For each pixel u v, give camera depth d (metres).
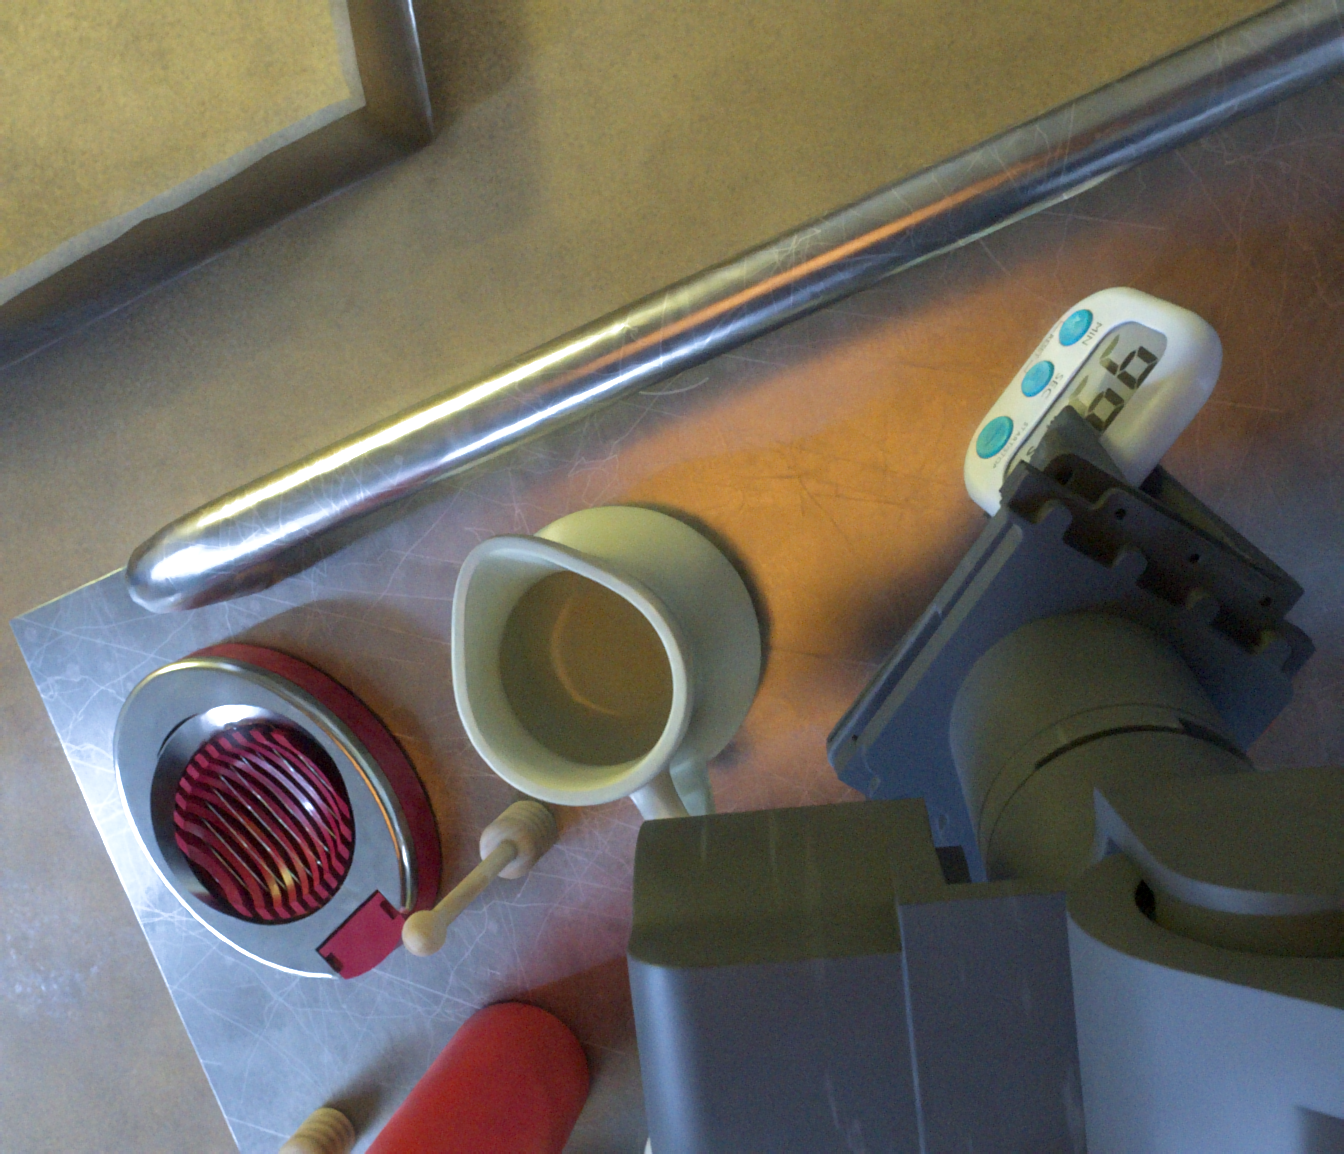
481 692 0.406
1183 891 0.166
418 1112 0.416
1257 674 0.314
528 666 0.469
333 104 1.236
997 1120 0.210
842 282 0.344
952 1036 0.210
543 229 1.373
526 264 1.380
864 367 0.445
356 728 0.477
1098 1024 0.168
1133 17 1.245
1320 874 0.160
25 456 1.515
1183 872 0.166
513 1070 0.447
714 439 0.458
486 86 1.368
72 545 1.516
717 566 0.436
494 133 1.372
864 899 0.231
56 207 1.300
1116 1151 0.167
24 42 1.288
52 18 1.279
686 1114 0.217
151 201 1.284
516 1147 0.417
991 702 0.298
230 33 1.247
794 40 1.305
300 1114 0.517
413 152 1.388
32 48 1.287
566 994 0.490
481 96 1.370
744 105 1.321
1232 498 0.428
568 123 1.356
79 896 1.565
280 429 1.452
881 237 0.338
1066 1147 0.209
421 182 1.392
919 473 0.446
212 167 1.265
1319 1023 0.142
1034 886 0.209
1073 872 0.210
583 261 1.369
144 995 1.563
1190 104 0.321
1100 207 0.426
